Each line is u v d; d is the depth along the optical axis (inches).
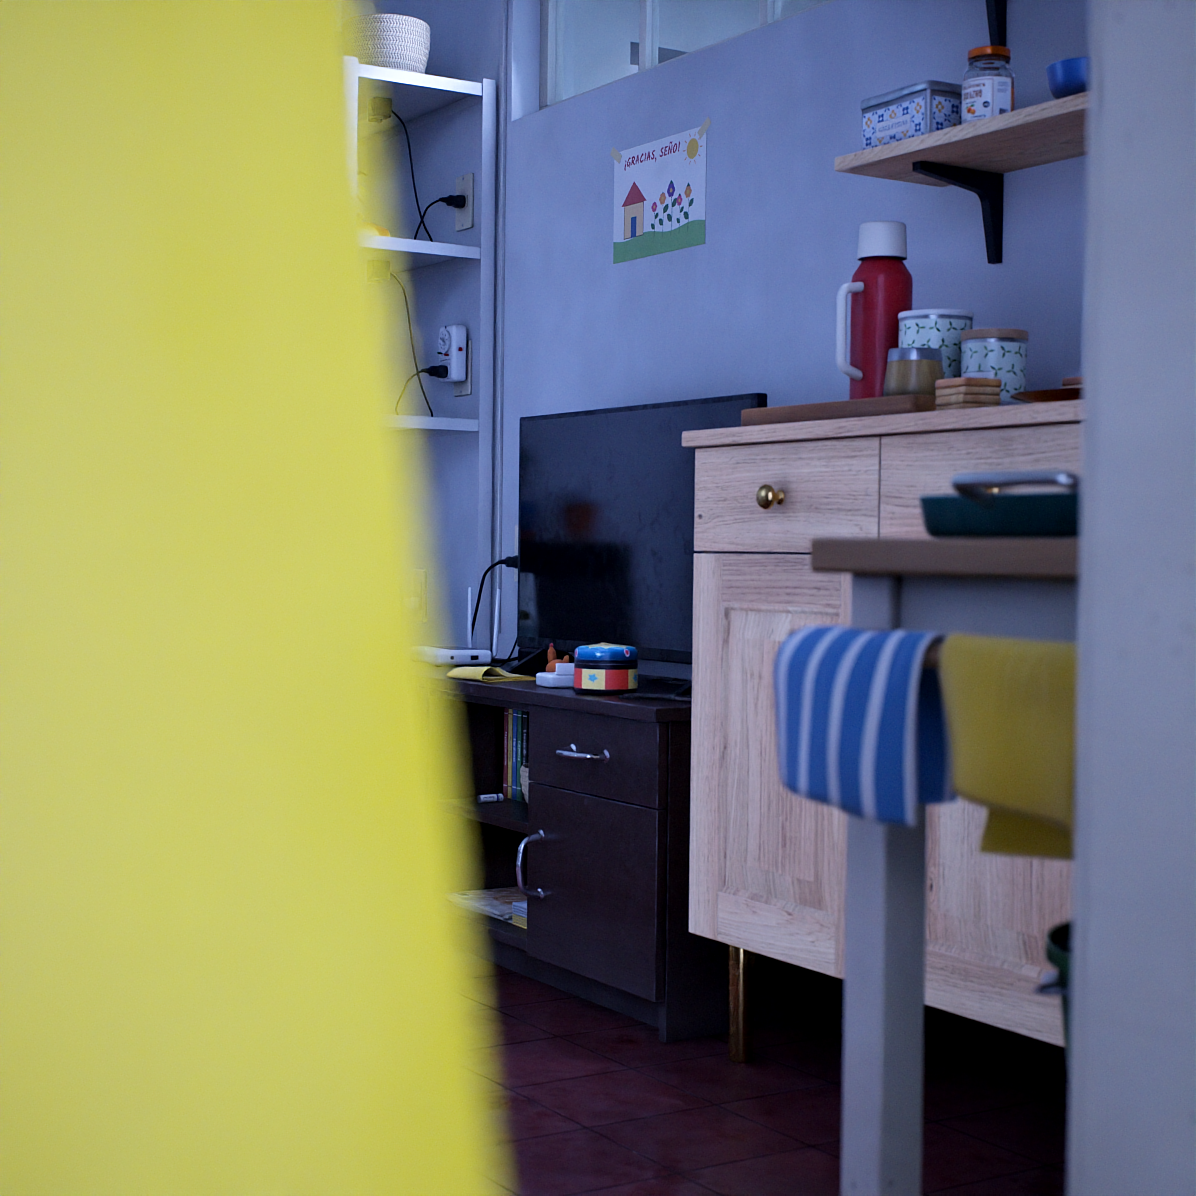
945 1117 96.48
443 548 165.64
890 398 94.89
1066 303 103.73
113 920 5.16
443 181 165.36
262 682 6.21
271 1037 6.06
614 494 128.05
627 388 140.77
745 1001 106.05
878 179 116.84
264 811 6.15
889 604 49.49
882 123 105.87
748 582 102.17
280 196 6.68
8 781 4.72
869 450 93.72
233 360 6.19
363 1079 6.77
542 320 151.17
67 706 5.02
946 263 111.75
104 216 5.43
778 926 100.07
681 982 110.92
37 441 4.98
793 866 99.04
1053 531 47.08
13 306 4.92
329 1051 6.50
